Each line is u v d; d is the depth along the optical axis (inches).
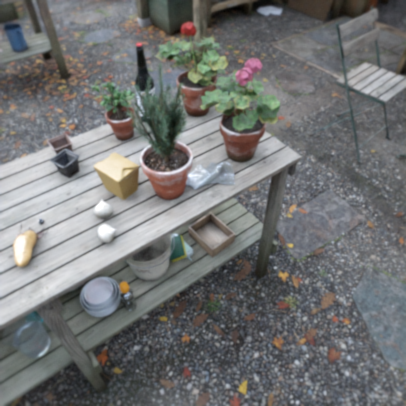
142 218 43.02
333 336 65.00
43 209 44.20
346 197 88.22
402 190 89.63
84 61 139.59
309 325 66.25
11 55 120.77
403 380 59.68
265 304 69.31
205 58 49.74
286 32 155.97
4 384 48.87
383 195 88.57
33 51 122.66
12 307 35.36
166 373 60.92
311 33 154.21
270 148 51.78
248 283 72.28
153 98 34.22
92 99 120.56
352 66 133.99
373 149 100.84
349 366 61.46
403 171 94.59
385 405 57.33
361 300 69.32
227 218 68.57
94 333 53.56
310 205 86.32
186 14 152.16
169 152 40.83
